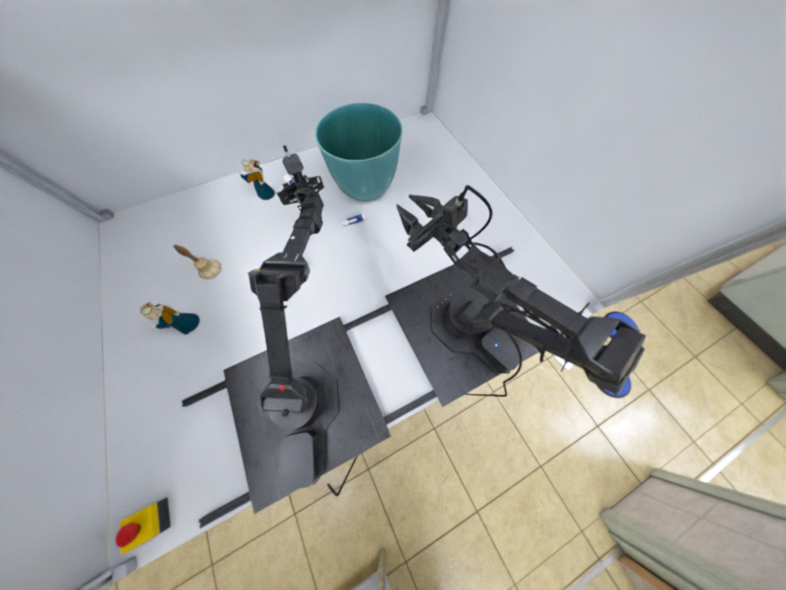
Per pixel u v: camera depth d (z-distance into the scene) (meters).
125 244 0.938
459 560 1.175
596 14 0.555
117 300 0.848
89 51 0.650
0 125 0.686
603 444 1.356
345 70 0.943
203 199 1.022
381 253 0.915
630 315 1.643
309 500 1.268
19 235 0.701
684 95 0.489
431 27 0.951
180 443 0.681
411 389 0.731
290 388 0.545
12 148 0.732
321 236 0.946
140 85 0.740
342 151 1.001
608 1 0.530
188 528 0.609
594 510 1.245
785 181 0.428
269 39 0.781
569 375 1.498
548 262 0.896
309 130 1.070
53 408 0.610
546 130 0.763
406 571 1.161
